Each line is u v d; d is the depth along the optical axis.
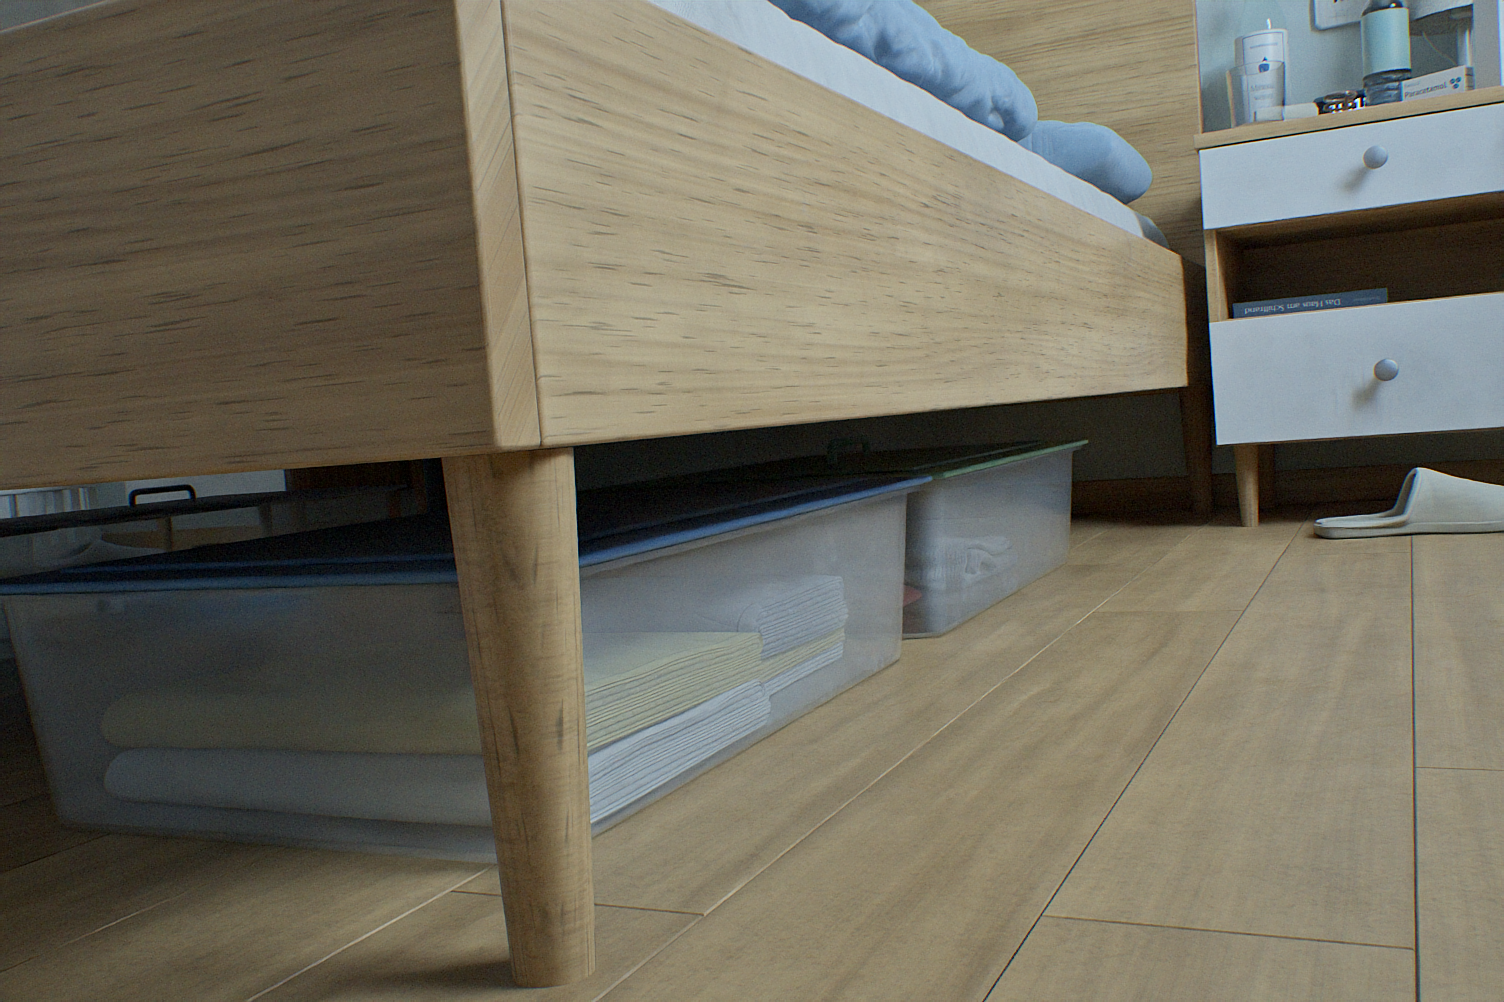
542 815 0.531
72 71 0.556
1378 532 1.750
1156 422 2.374
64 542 3.316
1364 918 0.542
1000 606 1.426
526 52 0.510
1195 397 2.257
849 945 0.555
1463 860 0.597
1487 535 1.683
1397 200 1.830
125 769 0.858
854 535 2.371
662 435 0.591
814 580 1.129
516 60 0.504
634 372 0.570
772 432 2.689
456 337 0.486
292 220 0.514
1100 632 1.225
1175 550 1.785
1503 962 0.493
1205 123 2.297
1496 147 1.776
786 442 2.678
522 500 0.519
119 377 0.560
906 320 0.884
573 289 0.531
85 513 1.915
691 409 0.614
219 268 0.532
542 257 0.513
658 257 0.593
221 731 0.818
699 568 2.038
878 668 1.140
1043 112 2.365
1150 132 2.293
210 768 0.831
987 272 1.062
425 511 2.973
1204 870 0.608
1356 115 1.840
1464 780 0.710
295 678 0.867
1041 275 1.220
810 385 0.737
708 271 0.635
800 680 1.116
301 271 0.514
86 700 1.307
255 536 3.285
